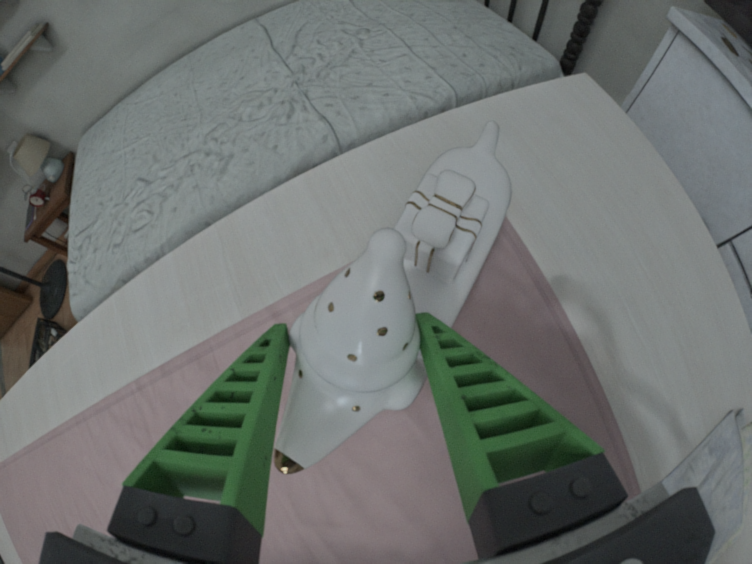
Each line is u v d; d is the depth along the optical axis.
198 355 0.234
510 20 0.909
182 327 0.243
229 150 0.789
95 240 0.766
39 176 0.966
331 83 0.822
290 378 0.224
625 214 0.236
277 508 0.198
